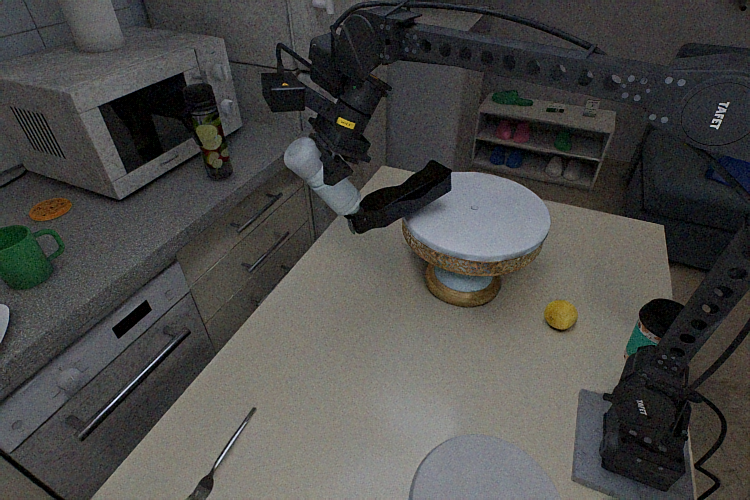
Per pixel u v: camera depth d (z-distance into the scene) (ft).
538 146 8.845
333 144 2.019
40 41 3.698
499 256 2.472
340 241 3.643
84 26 3.312
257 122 4.495
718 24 7.275
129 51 3.452
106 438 3.053
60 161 3.316
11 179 3.630
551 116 8.516
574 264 3.395
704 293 1.527
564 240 3.630
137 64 3.216
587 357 2.716
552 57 1.429
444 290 3.087
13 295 2.567
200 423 2.396
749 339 5.936
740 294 1.455
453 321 2.954
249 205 3.899
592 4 7.863
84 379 2.740
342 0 4.120
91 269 2.742
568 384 2.568
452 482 1.980
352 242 3.631
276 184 4.199
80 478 2.937
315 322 2.956
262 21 3.873
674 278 6.887
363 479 2.160
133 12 4.395
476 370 2.649
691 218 6.437
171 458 2.247
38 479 2.672
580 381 2.583
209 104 3.182
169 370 3.463
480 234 2.616
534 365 2.673
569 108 8.826
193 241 3.373
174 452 2.271
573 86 1.433
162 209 3.261
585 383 2.572
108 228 3.080
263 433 2.349
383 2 1.727
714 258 6.634
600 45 8.186
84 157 3.127
